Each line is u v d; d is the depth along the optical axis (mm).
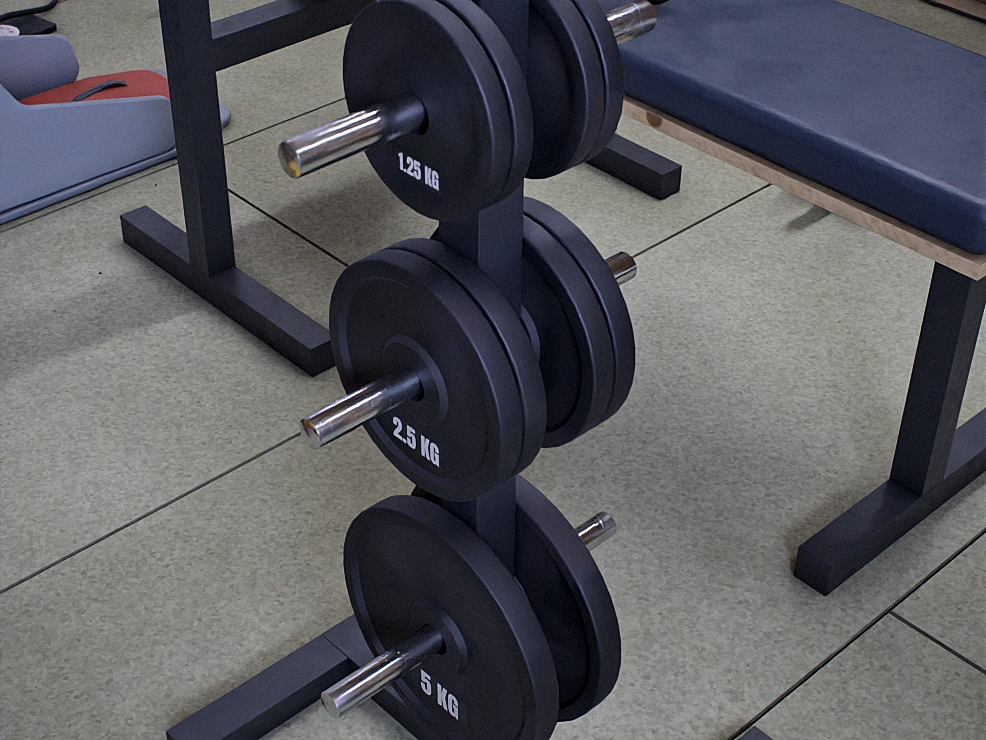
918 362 1521
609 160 2187
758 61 1475
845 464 1695
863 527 1554
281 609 1511
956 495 1656
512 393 1002
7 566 1555
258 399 1777
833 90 1428
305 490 1652
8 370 1816
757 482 1669
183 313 1913
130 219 2013
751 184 2181
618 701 1422
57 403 1767
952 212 1284
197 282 1932
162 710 1408
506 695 1187
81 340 1866
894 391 1801
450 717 1271
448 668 1229
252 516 1618
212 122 1800
